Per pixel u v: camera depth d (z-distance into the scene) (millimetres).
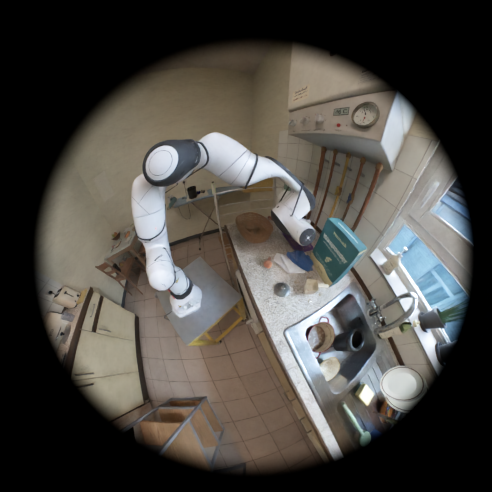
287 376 225
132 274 1370
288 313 393
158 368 551
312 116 143
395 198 159
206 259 1691
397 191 138
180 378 558
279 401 466
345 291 432
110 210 704
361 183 293
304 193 314
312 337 441
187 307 512
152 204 185
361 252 275
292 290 456
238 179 232
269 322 372
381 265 325
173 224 1615
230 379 672
